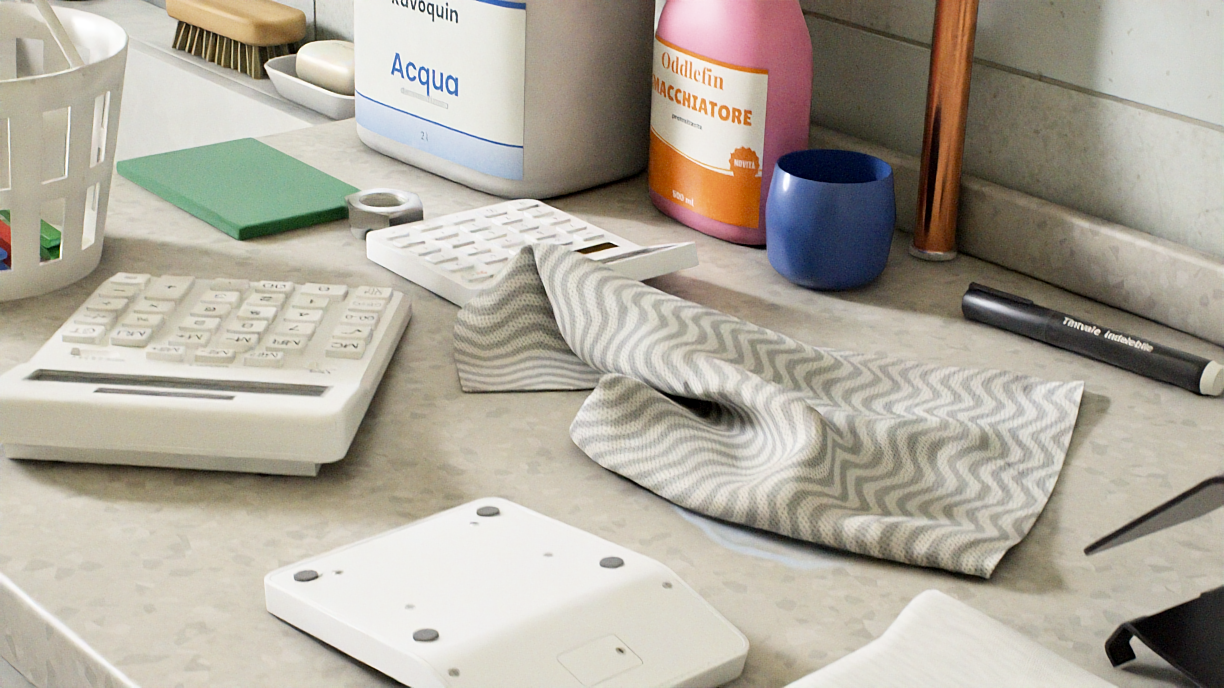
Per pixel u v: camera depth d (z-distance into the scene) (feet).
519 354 3.305
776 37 3.671
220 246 3.723
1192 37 3.427
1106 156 3.607
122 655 2.462
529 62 3.879
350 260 3.681
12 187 3.356
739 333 3.202
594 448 2.939
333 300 3.387
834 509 2.767
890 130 3.962
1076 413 3.158
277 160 4.095
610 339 3.159
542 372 3.251
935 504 2.867
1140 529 2.445
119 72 3.475
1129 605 2.651
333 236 3.790
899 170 3.883
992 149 3.790
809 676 2.347
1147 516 2.383
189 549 2.702
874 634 2.564
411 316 3.453
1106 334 3.349
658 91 3.884
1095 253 3.592
